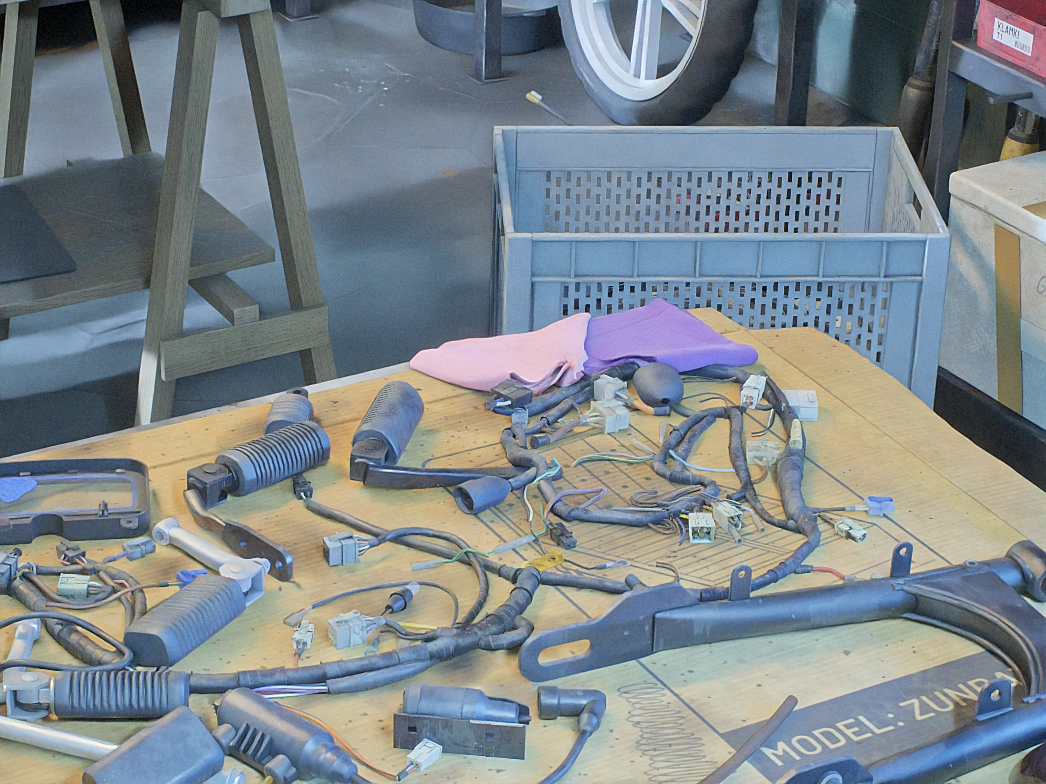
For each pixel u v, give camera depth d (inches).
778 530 85.75
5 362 158.72
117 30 156.72
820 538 85.35
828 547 84.85
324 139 192.10
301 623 79.39
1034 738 74.25
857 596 79.83
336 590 81.78
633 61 193.57
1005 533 85.91
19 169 157.19
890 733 75.54
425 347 161.91
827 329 147.00
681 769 73.71
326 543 82.83
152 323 139.74
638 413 92.85
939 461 90.45
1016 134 157.23
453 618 80.24
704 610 78.56
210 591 78.62
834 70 201.18
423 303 167.54
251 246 145.67
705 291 139.06
